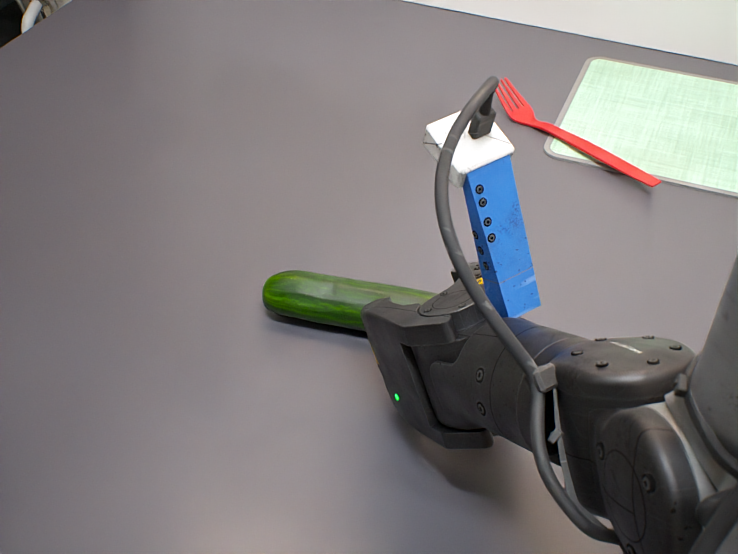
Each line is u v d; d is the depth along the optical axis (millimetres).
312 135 961
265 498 639
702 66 1068
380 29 1127
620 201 883
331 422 687
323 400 703
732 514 290
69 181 900
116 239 838
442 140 539
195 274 804
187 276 802
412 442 674
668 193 893
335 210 870
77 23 1133
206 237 841
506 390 508
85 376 718
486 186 541
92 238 839
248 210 869
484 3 1143
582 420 449
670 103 1005
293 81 1038
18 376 718
